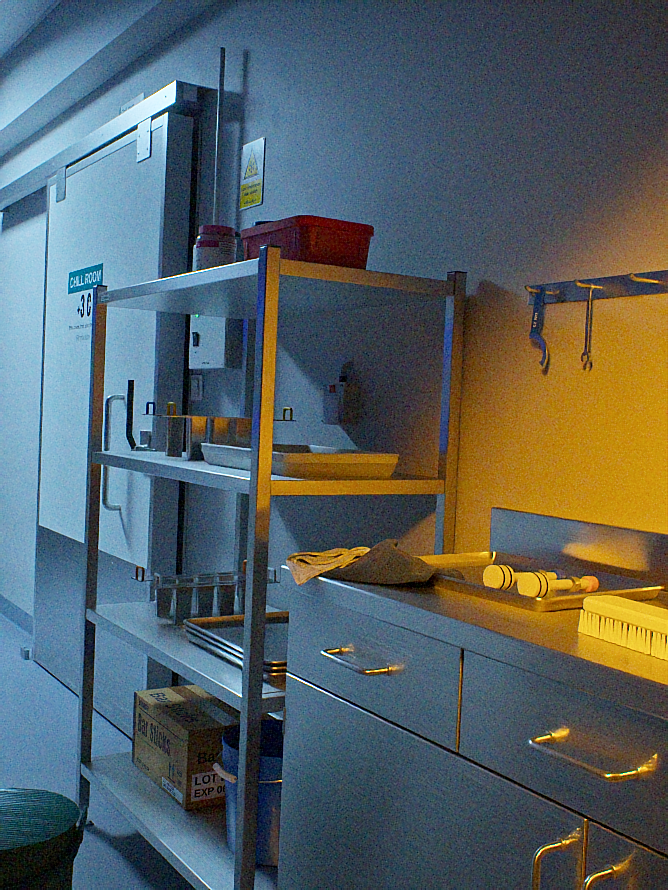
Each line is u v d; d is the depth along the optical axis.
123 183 3.697
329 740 1.748
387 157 2.505
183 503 3.466
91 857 2.629
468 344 2.231
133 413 3.574
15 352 5.349
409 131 2.429
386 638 1.611
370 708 1.645
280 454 2.088
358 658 1.677
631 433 1.840
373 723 1.637
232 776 2.215
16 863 1.921
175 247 3.395
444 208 2.311
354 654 1.687
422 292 2.164
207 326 3.165
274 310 1.964
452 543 2.233
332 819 1.735
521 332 2.089
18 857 1.921
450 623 1.444
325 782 1.756
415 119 2.410
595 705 1.239
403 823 1.564
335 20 2.720
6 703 3.909
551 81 2.029
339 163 2.691
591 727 1.244
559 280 2.000
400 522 2.432
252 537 1.976
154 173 3.449
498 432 2.143
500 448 2.137
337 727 1.727
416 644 1.544
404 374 2.429
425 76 2.380
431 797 1.507
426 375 2.356
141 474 3.500
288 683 1.870
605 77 1.908
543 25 2.051
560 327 1.995
